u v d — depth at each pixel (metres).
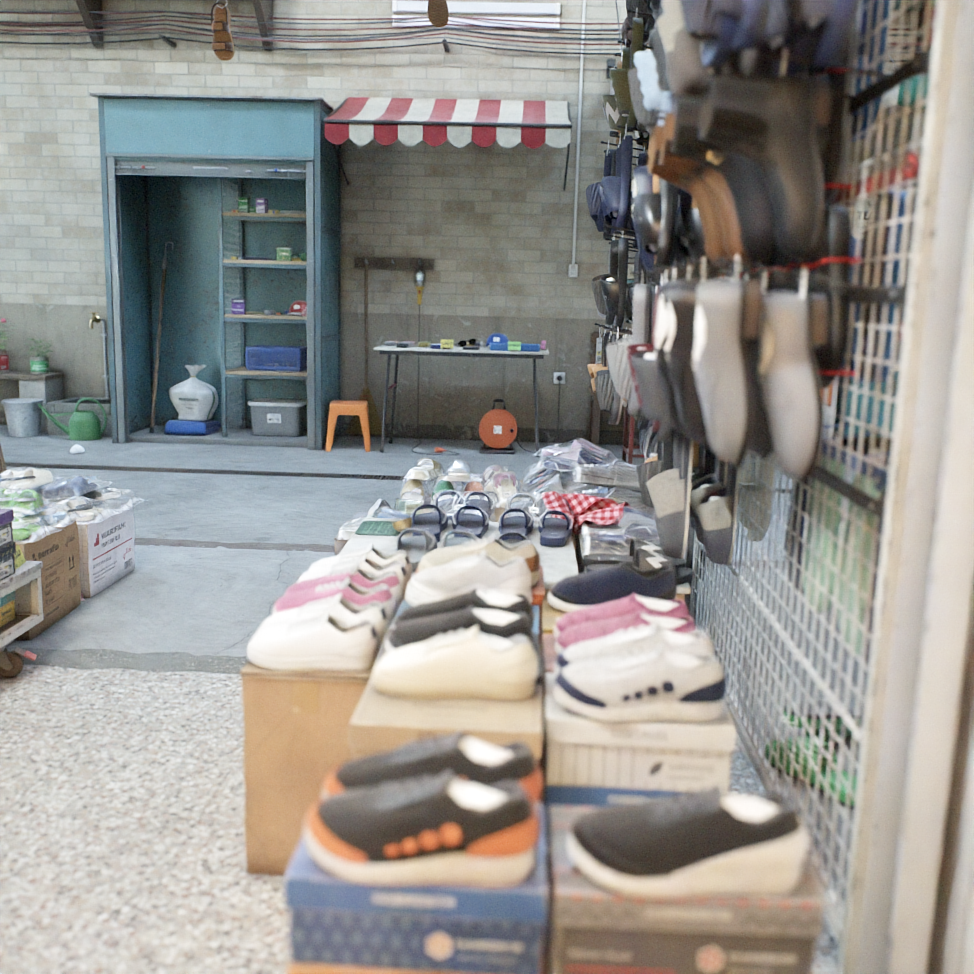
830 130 1.579
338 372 7.524
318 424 6.901
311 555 4.122
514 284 7.398
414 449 7.081
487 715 1.520
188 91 7.248
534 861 1.102
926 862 1.273
